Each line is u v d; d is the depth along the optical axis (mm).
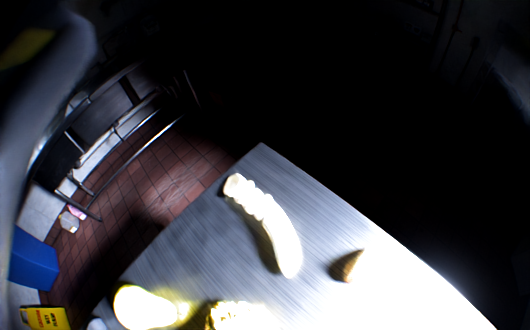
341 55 2307
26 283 550
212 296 241
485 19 712
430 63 1835
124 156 1631
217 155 1517
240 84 2002
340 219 285
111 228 1256
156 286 245
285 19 2054
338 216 287
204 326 220
